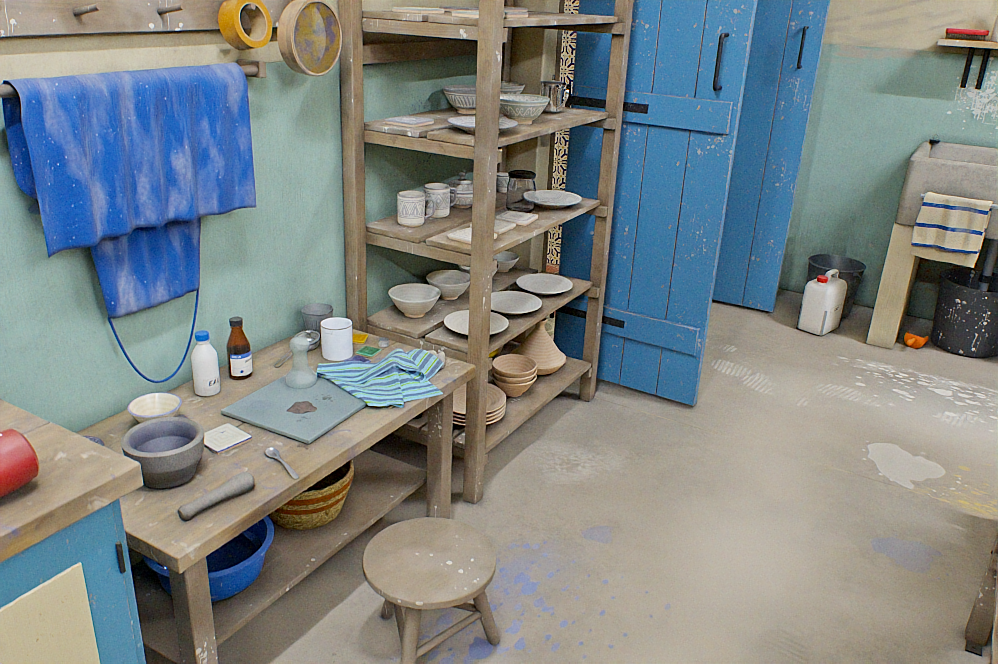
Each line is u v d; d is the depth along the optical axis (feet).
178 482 5.238
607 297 10.202
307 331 7.333
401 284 8.846
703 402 10.244
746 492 8.431
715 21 8.536
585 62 9.422
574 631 6.516
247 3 5.910
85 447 3.922
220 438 5.762
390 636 6.386
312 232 7.456
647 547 7.536
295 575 6.184
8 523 3.366
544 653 6.289
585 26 8.593
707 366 11.232
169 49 5.773
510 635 6.448
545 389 9.218
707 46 8.655
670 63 8.914
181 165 5.720
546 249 10.450
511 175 8.352
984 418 10.152
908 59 12.272
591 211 9.215
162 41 5.711
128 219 5.454
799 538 7.751
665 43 8.877
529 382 8.863
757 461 8.999
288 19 6.252
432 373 6.887
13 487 3.477
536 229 7.988
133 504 5.062
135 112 5.337
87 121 5.071
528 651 6.301
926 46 12.114
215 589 5.770
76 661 3.797
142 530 4.832
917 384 10.977
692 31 8.689
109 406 6.021
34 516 3.417
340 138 7.484
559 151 14.294
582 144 9.753
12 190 5.048
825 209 13.538
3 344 5.225
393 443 9.036
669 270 9.656
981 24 11.686
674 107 8.971
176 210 5.822
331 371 6.849
